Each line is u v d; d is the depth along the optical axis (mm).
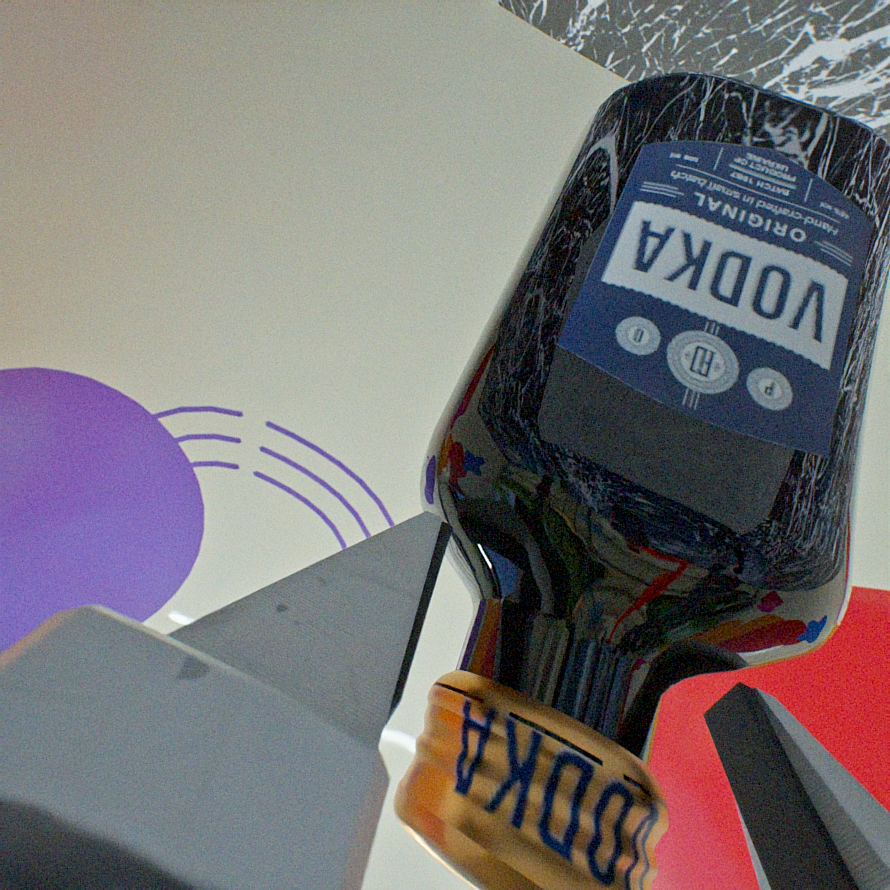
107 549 577
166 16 511
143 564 577
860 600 535
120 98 522
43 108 527
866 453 518
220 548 570
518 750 63
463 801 62
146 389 554
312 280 529
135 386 554
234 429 553
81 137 528
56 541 579
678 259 89
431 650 569
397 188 514
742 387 80
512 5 485
